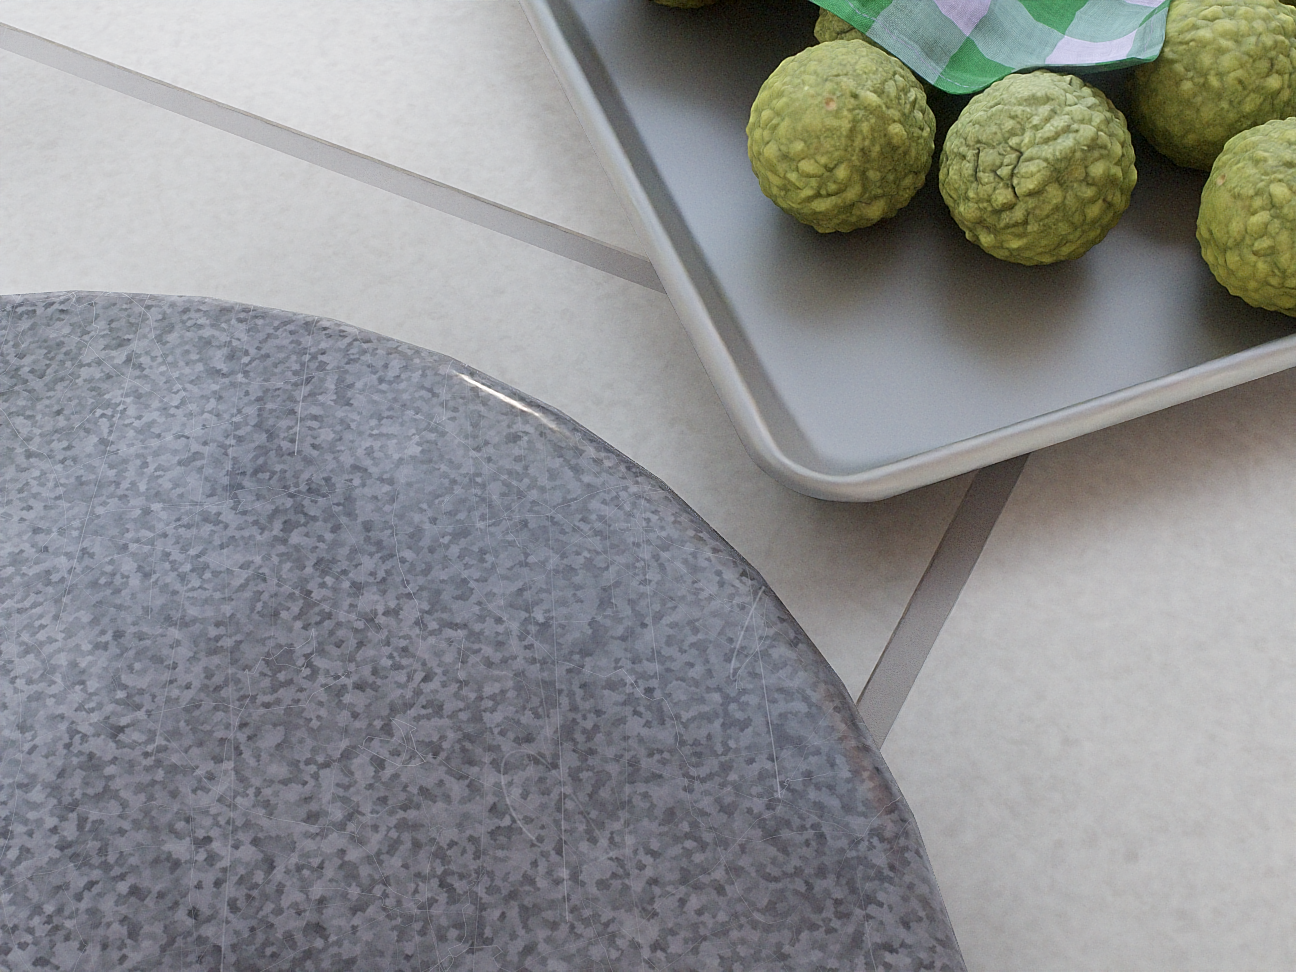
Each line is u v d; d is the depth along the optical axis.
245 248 0.569
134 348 0.475
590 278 0.556
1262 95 0.530
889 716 0.461
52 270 0.566
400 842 0.378
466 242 0.567
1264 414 0.514
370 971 0.360
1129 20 0.569
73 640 0.410
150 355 0.473
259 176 0.588
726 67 0.611
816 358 0.531
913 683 0.467
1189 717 0.457
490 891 0.372
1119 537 0.490
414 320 0.548
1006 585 0.482
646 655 0.411
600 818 0.384
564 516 0.437
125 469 0.446
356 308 0.552
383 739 0.394
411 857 0.376
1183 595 0.479
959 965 0.373
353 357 0.472
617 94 0.604
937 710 0.460
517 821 0.383
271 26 0.634
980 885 0.431
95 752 0.390
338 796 0.385
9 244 0.574
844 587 0.484
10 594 0.420
